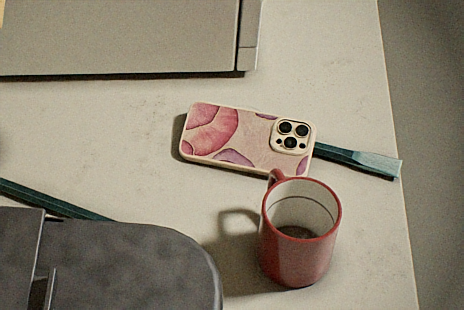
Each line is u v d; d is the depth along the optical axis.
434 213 2.350
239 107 1.360
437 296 2.235
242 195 1.285
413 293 1.207
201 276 0.873
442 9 2.690
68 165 1.314
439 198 2.372
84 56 1.350
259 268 1.228
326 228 1.214
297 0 1.463
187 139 1.315
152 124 1.347
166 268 0.878
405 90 2.545
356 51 1.410
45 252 0.889
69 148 1.328
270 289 1.213
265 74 1.390
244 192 1.287
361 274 1.222
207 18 1.299
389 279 1.217
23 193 1.276
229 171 1.305
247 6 1.283
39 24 1.304
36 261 0.876
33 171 1.310
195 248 0.888
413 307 1.197
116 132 1.341
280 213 1.225
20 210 0.903
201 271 0.876
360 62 1.399
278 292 1.210
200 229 1.259
